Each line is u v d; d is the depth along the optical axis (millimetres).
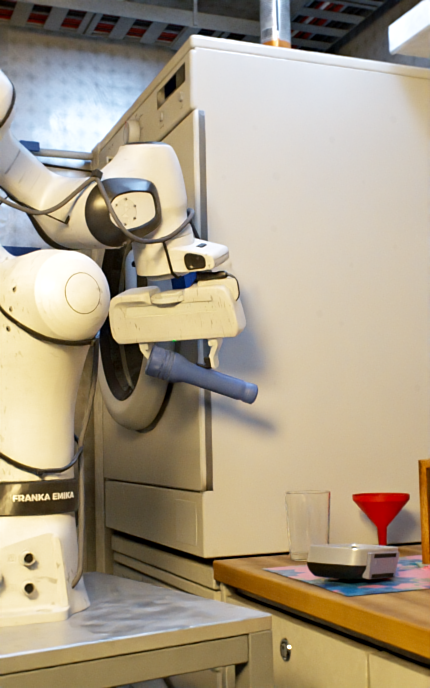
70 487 1039
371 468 1598
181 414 1573
